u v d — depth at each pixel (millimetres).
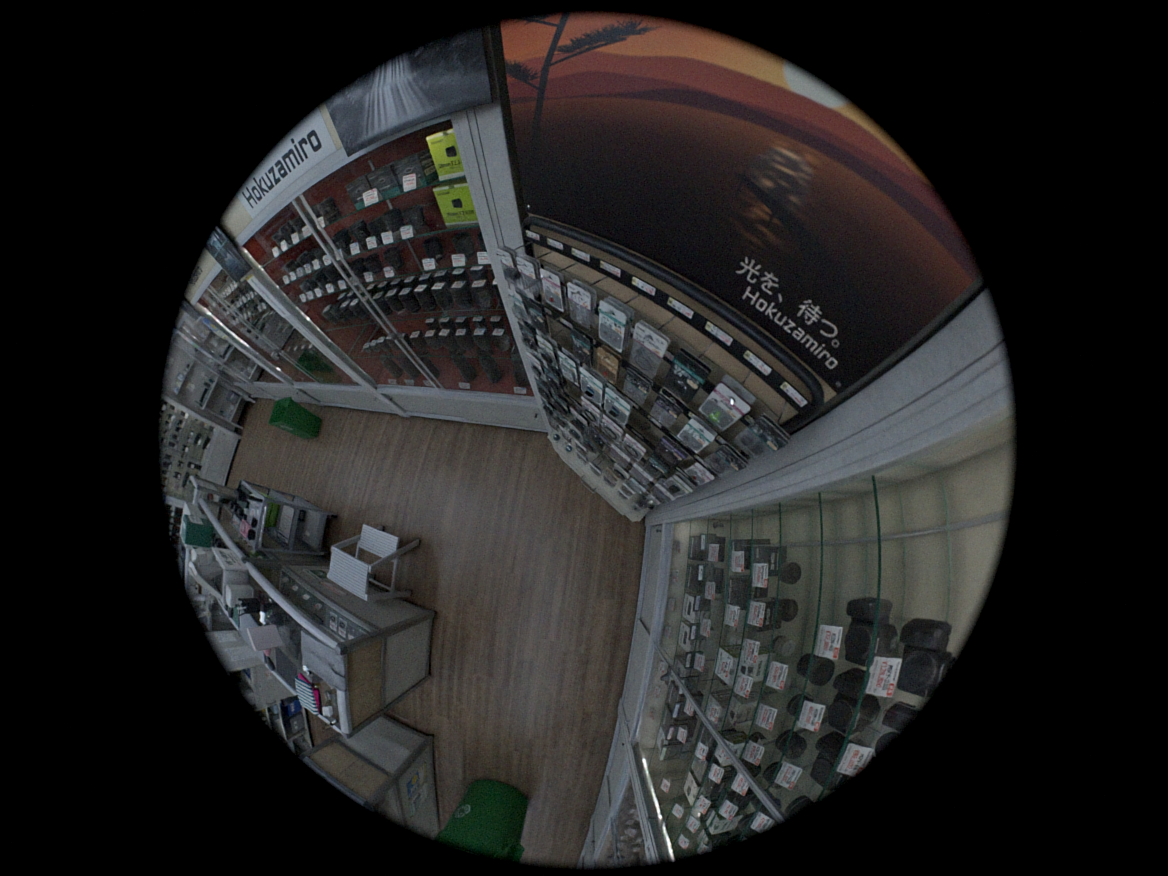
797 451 412
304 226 444
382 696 756
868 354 217
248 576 634
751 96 92
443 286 847
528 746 1086
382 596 1191
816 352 285
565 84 170
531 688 1293
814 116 71
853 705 168
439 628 1424
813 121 77
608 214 364
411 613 1290
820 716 189
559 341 889
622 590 1571
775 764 233
